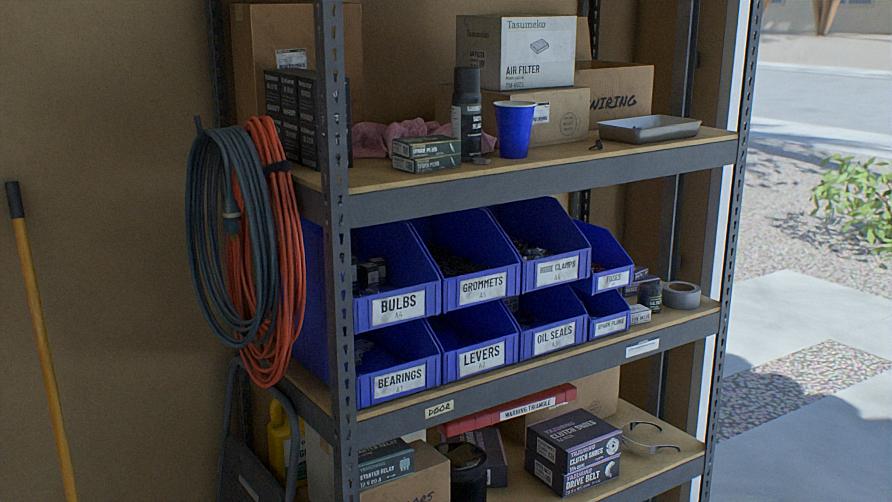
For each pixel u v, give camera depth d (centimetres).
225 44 203.1
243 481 211.5
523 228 222.5
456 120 182.5
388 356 200.6
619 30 272.6
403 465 186.1
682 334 227.5
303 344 193.8
